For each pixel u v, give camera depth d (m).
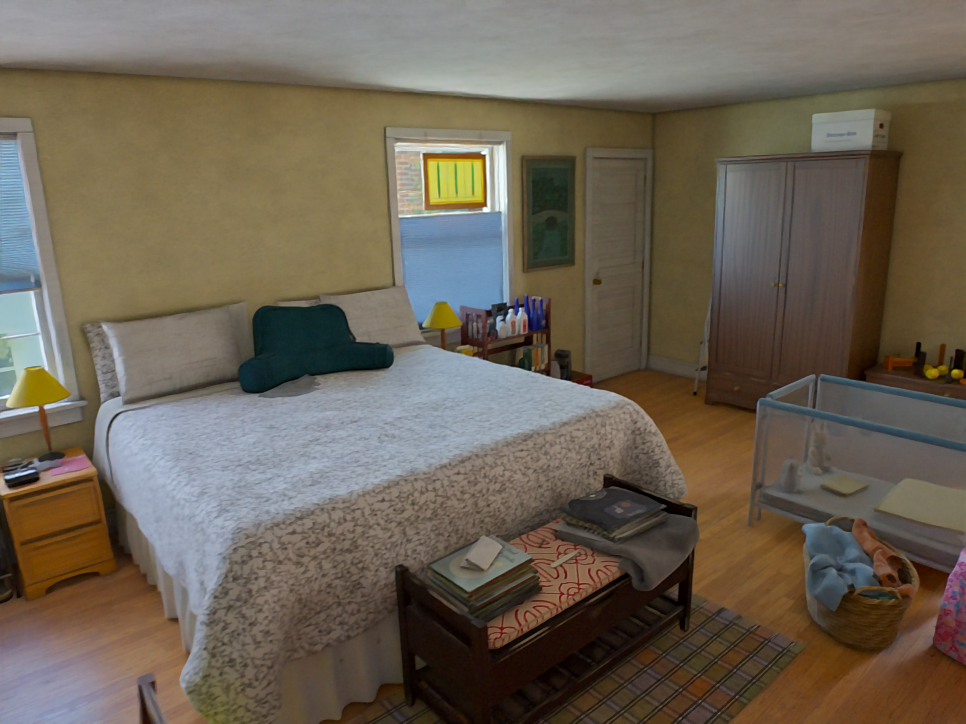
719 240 5.171
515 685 2.047
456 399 3.220
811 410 3.155
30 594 3.043
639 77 4.086
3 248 3.165
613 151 5.804
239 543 1.990
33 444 3.373
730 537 3.428
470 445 2.620
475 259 5.071
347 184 4.261
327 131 4.109
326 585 2.161
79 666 2.599
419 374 3.671
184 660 2.628
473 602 2.032
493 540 2.241
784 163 4.667
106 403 3.367
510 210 5.162
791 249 4.753
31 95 3.106
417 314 4.815
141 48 2.813
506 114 4.993
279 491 2.270
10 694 2.444
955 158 4.364
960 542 2.846
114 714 2.345
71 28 2.426
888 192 4.549
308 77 3.709
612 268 6.101
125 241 3.490
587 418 2.946
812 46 3.233
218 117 3.681
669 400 5.668
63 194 3.268
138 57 2.983
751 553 3.269
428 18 2.551
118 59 2.999
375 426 2.884
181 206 3.640
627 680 2.440
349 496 2.232
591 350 6.112
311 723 2.230
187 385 3.456
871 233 4.470
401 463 2.478
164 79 3.469
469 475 2.489
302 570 2.082
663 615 2.808
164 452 2.653
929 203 4.535
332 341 3.779
